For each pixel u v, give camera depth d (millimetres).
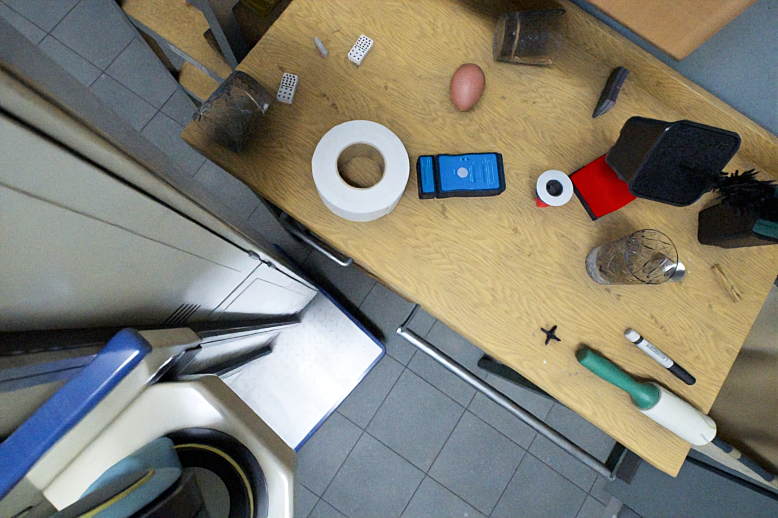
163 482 241
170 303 373
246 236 451
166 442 325
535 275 607
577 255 616
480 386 641
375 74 637
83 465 333
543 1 635
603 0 321
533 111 646
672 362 586
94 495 242
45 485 327
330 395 1251
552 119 646
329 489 1362
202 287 409
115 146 205
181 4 825
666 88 637
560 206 626
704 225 623
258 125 611
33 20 1529
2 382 207
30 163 158
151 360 305
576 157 640
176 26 818
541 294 604
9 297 202
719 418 1093
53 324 249
